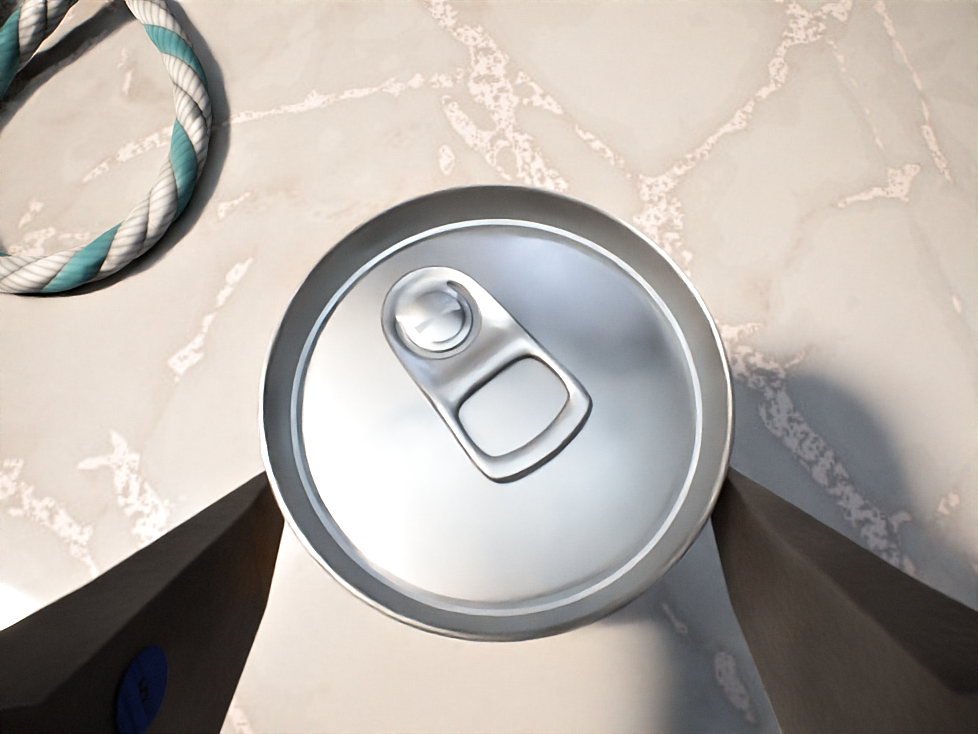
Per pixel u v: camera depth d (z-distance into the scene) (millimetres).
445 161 258
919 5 281
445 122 263
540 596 114
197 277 243
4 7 277
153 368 234
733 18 279
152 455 225
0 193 252
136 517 219
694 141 262
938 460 227
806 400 232
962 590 215
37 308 239
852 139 262
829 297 243
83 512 219
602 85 269
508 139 261
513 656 208
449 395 121
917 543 219
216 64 270
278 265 245
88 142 259
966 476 226
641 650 209
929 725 74
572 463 120
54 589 213
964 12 281
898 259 248
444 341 125
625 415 122
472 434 121
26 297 241
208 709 100
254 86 267
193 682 96
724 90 268
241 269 244
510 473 117
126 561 94
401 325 127
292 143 260
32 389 231
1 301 240
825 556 94
